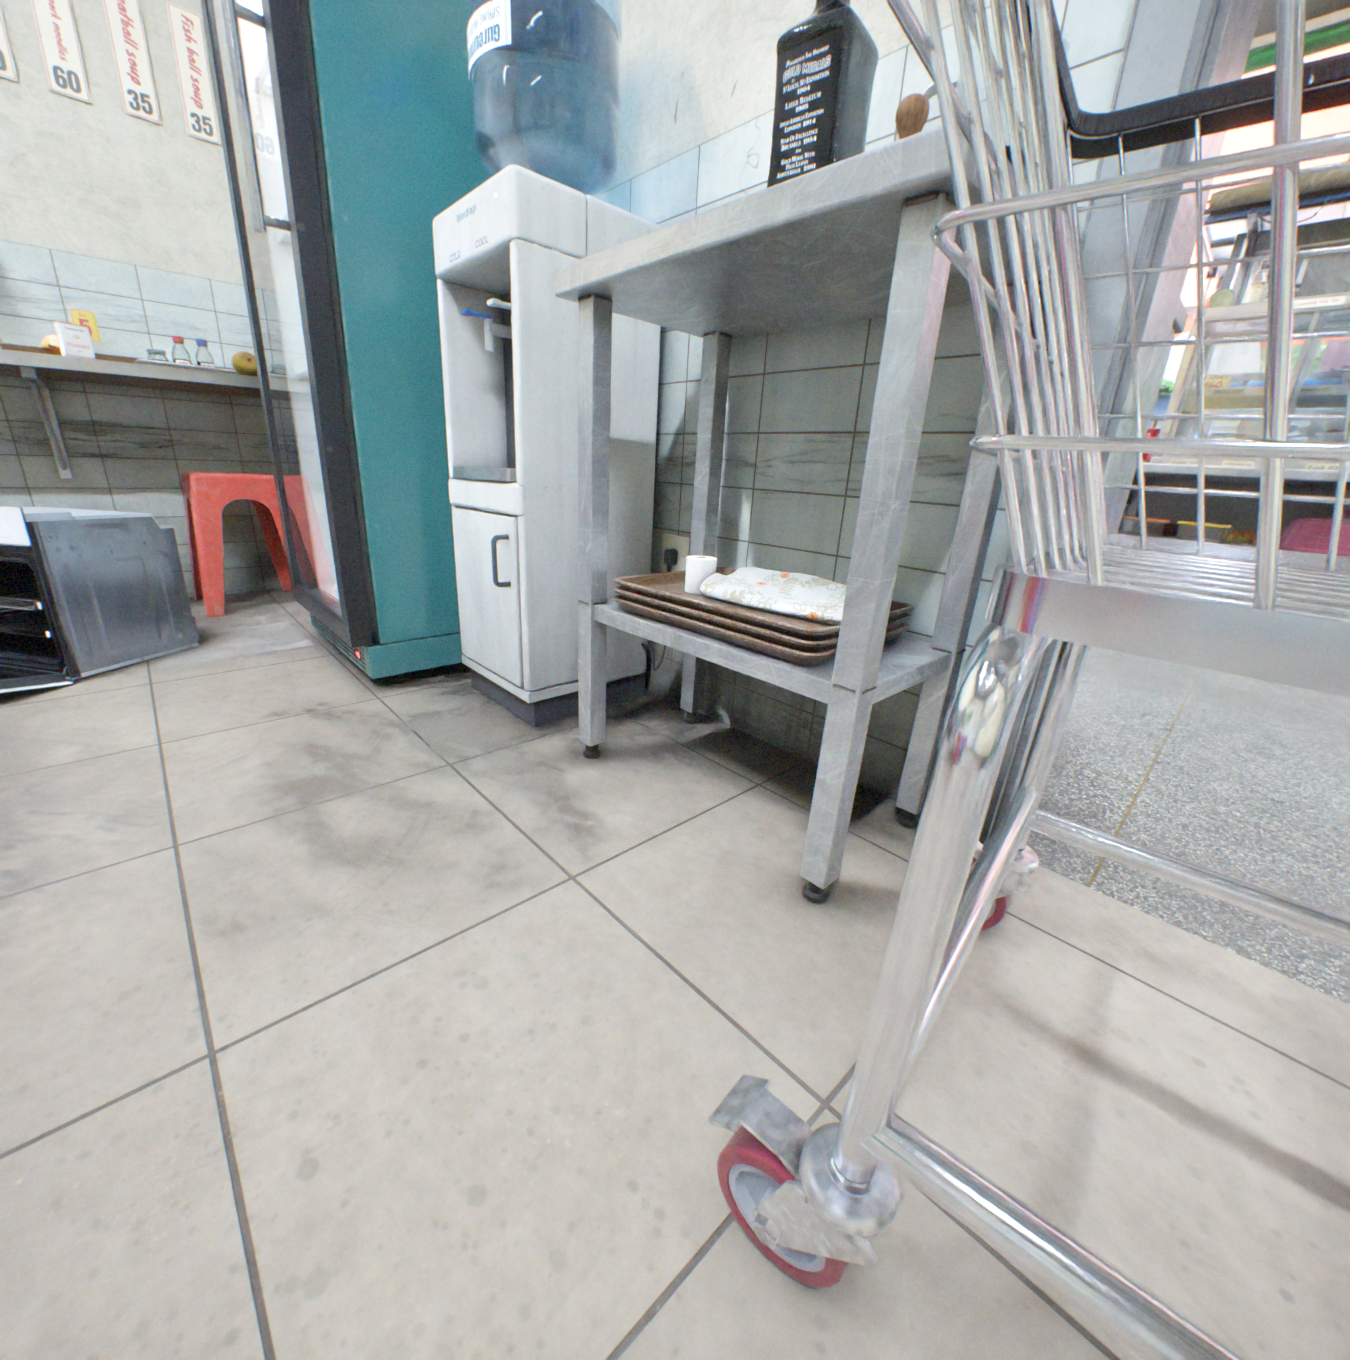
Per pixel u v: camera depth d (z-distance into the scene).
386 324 1.137
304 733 1.118
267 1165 0.427
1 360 1.383
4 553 1.220
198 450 2.007
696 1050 0.541
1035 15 0.142
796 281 0.712
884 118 0.779
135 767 0.960
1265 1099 0.512
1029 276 0.297
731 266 0.674
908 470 0.559
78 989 0.556
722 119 0.963
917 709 0.862
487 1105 0.481
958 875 0.244
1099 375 0.618
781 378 0.989
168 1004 0.549
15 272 1.599
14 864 0.717
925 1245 0.402
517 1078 0.505
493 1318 0.355
